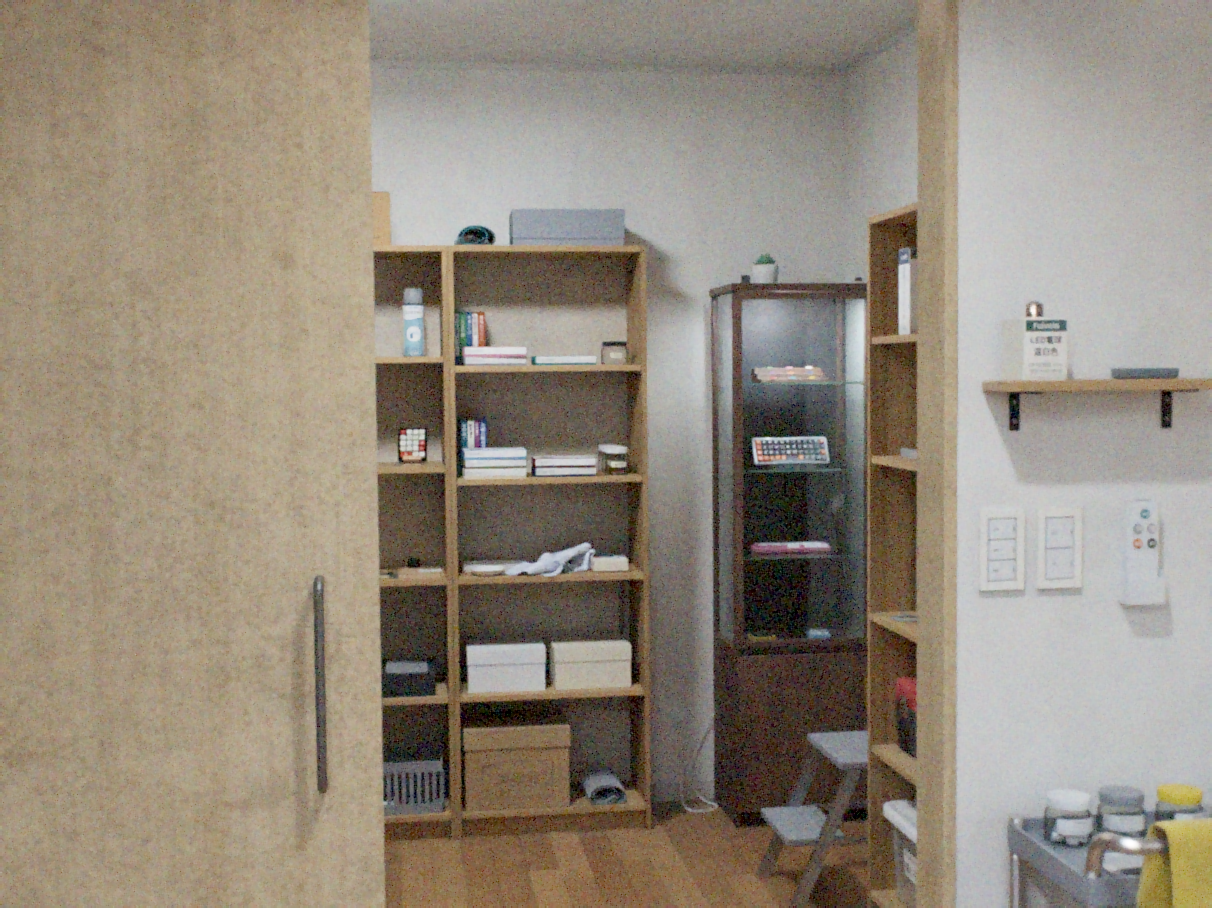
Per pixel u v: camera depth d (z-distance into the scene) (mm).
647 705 4668
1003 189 2213
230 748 2050
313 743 2065
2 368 1981
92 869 2032
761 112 4925
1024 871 2225
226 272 2015
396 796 4596
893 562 3853
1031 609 2253
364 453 2054
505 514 4867
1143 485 2268
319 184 2027
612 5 4061
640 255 4600
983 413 2226
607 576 4631
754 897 4078
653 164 4883
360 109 2029
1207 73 2248
